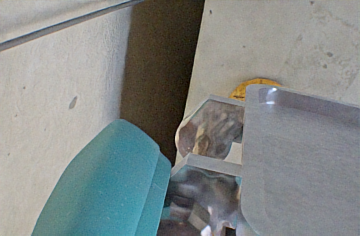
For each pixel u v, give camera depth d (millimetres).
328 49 419
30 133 417
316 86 436
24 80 382
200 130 106
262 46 439
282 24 425
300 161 87
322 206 70
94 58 506
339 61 419
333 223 65
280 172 80
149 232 54
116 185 55
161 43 727
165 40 743
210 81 471
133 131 66
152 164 63
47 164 467
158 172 64
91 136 561
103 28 505
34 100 408
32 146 427
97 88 538
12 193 413
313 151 94
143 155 63
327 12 406
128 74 625
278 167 82
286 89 124
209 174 68
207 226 64
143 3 600
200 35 462
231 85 465
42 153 450
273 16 424
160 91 801
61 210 53
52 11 393
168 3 701
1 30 331
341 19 404
